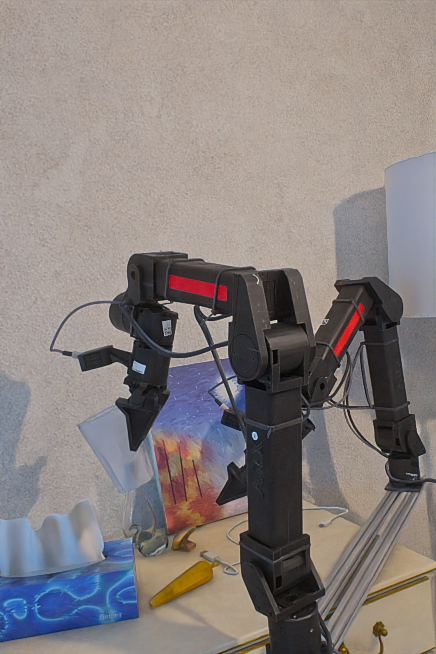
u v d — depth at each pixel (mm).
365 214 1518
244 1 1369
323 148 1463
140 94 1267
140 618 922
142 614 933
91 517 974
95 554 978
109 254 1242
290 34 1421
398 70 1559
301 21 1433
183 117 1309
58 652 856
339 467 1491
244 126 1372
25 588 899
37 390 1184
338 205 1483
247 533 756
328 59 1467
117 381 1252
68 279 1208
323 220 1465
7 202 1157
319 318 1462
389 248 1366
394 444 1245
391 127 1551
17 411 1168
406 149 1572
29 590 900
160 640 858
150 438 1244
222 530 1218
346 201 1493
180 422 1268
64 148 1202
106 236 1239
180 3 1303
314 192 1453
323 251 1466
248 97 1375
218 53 1343
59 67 1196
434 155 1213
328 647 727
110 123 1241
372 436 1534
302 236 1440
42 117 1184
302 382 711
